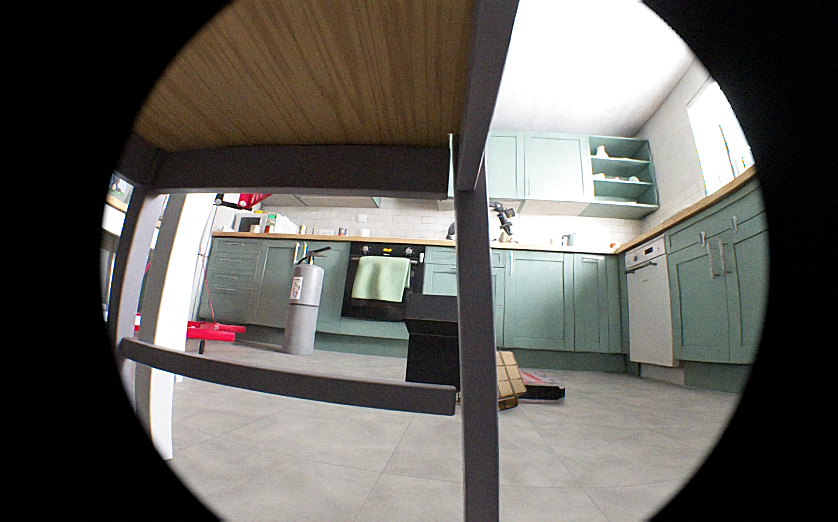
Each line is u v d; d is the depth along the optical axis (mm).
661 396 1145
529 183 2517
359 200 2824
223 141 314
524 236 2790
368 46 194
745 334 947
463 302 261
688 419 768
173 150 329
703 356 1183
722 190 1081
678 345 1372
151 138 298
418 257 2193
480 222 277
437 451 561
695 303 1285
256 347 1965
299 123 282
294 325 1873
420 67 211
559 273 2107
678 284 1417
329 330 2146
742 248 1001
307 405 785
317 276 1995
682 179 2117
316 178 303
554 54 2054
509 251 2167
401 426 696
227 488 329
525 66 2201
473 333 255
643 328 1703
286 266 2299
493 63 141
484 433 237
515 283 2118
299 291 1923
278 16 167
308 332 1907
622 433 688
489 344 253
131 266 294
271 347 2081
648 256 1695
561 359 2026
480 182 286
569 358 2023
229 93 238
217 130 293
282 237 2318
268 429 572
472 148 215
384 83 228
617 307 2009
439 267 2184
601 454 557
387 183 298
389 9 165
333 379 259
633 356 1783
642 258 1760
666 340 1472
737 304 1008
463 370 249
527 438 659
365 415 756
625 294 1953
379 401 253
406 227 2912
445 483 434
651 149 2541
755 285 915
